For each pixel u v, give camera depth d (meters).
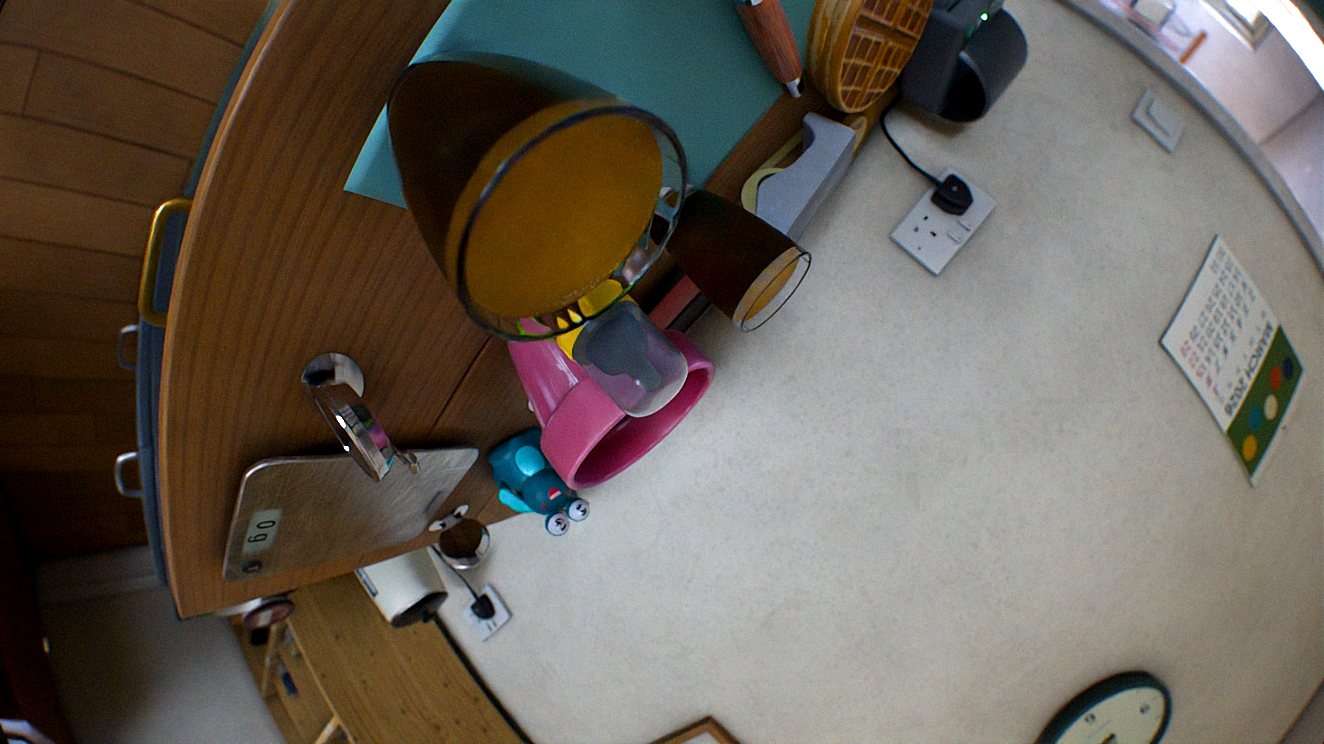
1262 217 0.235
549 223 0.116
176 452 0.146
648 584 0.636
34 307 0.289
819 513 0.538
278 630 0.653
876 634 0.492
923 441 0.488
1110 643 0.340
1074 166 0.398
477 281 0.112
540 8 0.146
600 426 0.240
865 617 0.501
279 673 0.737
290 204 0.132
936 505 0.475
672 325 0.531
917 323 0.497
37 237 0.248
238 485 0.196
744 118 0.311
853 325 0.532
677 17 0.194
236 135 0.097
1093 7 0.334
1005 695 0.400
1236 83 0.844
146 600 0.709
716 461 0.601
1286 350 0.218
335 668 0.574
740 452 0.587
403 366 0.254
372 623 0.708
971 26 0.283
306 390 0.199
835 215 0.544
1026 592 0.411
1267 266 0.238
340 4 0.092
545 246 0.122
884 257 0.516
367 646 0.660
